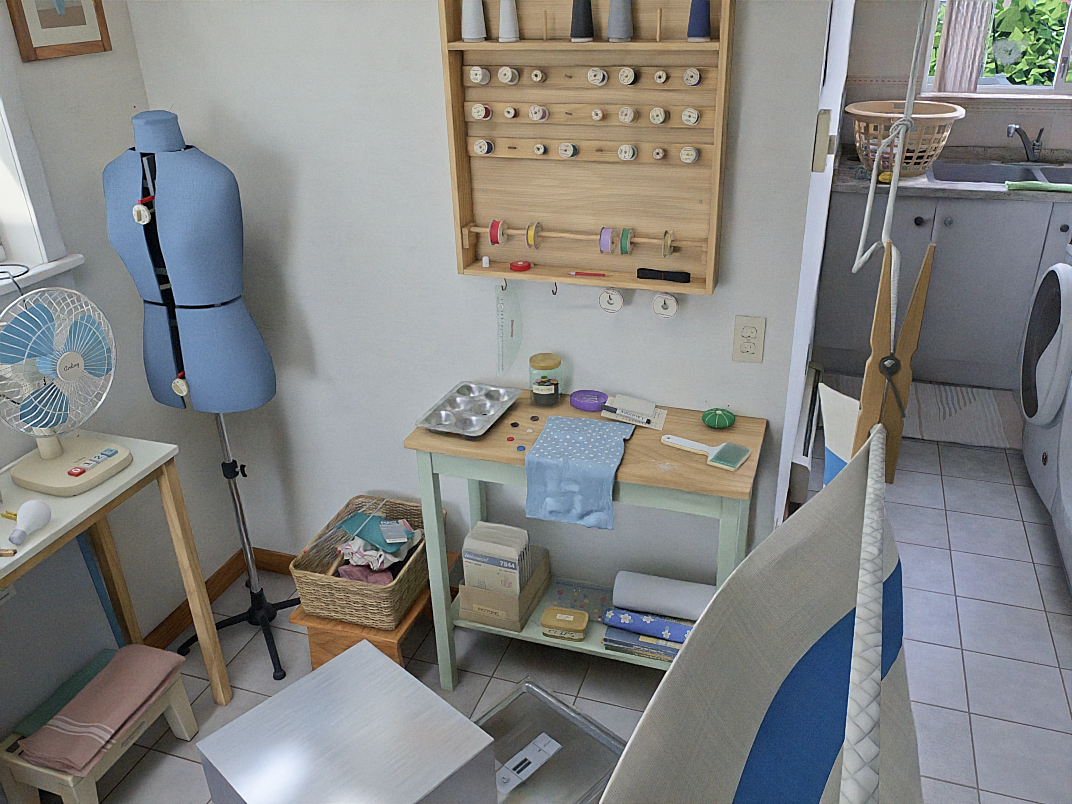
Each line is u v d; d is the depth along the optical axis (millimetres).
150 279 2138
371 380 2487
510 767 2046
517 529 2335
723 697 178
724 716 175
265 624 2616
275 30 2123
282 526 2862
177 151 2026
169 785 2193
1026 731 2271
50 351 1838
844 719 189
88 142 2163
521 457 2005
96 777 2009
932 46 4109
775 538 212
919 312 255
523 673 2506
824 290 4061
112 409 2340
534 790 1987
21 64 1966
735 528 1923
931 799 2097
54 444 1987
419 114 2097
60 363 1825
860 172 3879
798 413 3314
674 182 1964
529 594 2364
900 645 214
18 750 2004
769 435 2163
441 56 2019
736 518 1911
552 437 2073
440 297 2297
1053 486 3066
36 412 1841
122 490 1950
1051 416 3049
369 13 2030
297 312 2468
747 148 1889
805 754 179
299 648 2623
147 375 2300
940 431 3688
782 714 185
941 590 2782
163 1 2187
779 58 1794
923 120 3680
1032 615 2666
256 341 2245
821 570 211
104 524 2284
